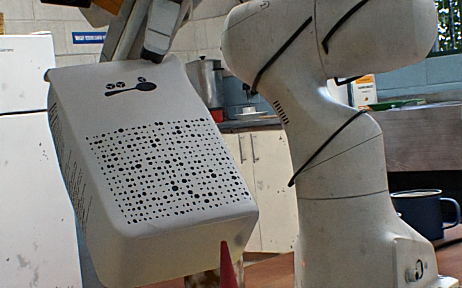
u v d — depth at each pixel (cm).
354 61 100.6
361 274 100.8
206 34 591.3
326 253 101.9
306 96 101.5
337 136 100.5
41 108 424.1
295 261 109.5
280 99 103.0
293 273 136.9
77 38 521.9
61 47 513.2
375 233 101.4
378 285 100.7
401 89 498.2
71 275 433.1
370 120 103.3
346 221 101.0
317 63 101.6
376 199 102.1
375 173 102.1
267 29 101.8
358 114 102.4
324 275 102.0
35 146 420.5
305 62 101.4
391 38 98.2
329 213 101.4
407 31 97.8
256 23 102.5
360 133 101.0
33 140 419.8
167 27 66.6
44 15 505.4
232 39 103.9
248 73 104.6
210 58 591.0
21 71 416.6
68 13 518.1
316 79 103.2
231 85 581.4
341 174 100.7
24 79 417.7
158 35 66.2
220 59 585.2
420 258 107.9
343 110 102.9
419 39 98.4
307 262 104.1
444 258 136.1
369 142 101.6
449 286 109.3
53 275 425.2
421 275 108.0
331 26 99.5
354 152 100.7
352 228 101.0
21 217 413.1
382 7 98.0
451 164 415.2
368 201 101.4
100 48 534.8
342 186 100.8
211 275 114.4
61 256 429.1
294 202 483.4
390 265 100.8
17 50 415.6
